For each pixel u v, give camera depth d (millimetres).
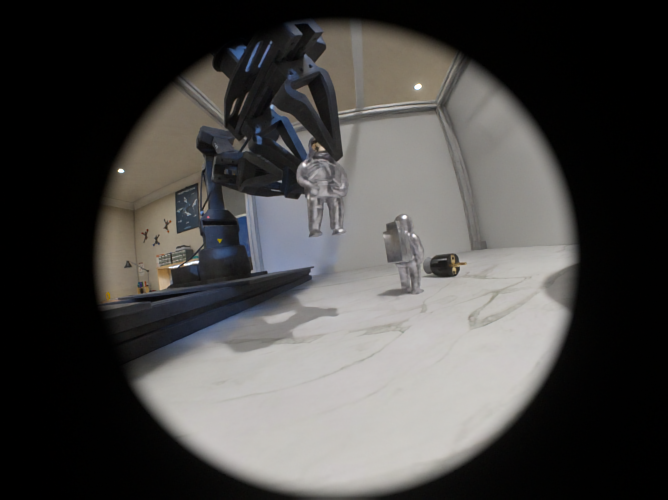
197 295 201
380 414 59
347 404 67
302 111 132
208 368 105
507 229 597
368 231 893
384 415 58
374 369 90
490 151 586
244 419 61
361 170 892
